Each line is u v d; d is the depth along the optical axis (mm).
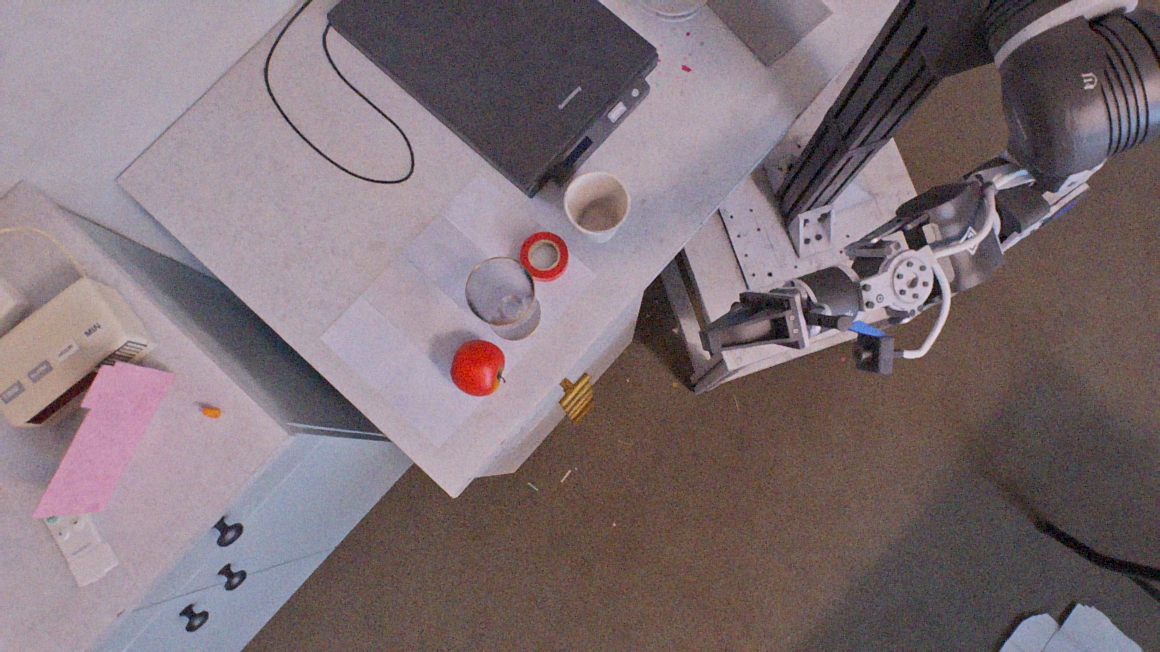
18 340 816
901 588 1657
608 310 994
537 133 987
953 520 1680
